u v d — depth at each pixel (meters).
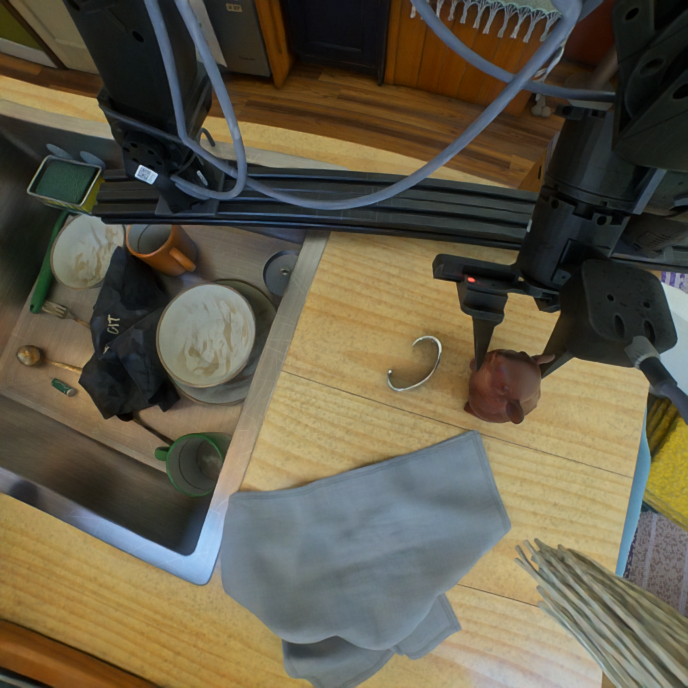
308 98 1.515
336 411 0.349
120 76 0.192
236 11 1.183
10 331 0.588
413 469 0.333
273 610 0.268
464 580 0.311
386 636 0.280
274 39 1.320
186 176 0.312
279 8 1.270
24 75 1.646
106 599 0.319
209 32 1.245
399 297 0.368
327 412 0.349
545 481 0.325
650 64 0.118
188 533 0.373
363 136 1.457
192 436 0.451
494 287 0.232
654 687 0.138
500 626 0.300
